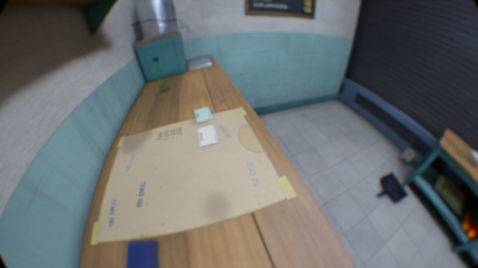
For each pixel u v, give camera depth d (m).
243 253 0.229
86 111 0.346
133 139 0.480
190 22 1.135
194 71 1.016
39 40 0.146
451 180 0.737
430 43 0.773
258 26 1.343
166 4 0.715
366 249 0.751
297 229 0.255
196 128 0.508
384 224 0.850
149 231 0.253
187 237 0.251
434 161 0.961
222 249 0.235
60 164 0.217
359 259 0.713
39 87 0.168
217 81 0.827
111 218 0.263
